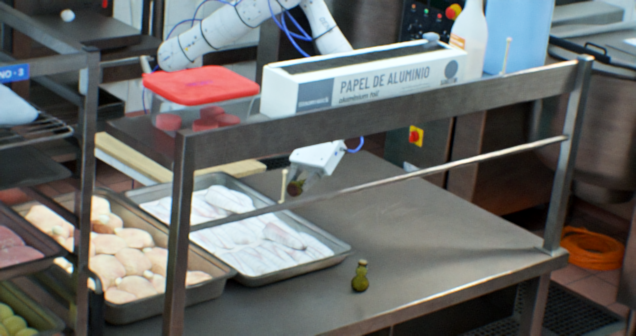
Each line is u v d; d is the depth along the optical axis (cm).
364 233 338.0
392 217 348.8
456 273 322.5
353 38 566.4
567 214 588.0
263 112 280.5
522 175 547.4
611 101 476.7
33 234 261.6
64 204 324.7
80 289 256.1
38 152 256.2
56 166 250.9
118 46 547.4
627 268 480.1
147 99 650.2
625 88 473.9
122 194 334.9
